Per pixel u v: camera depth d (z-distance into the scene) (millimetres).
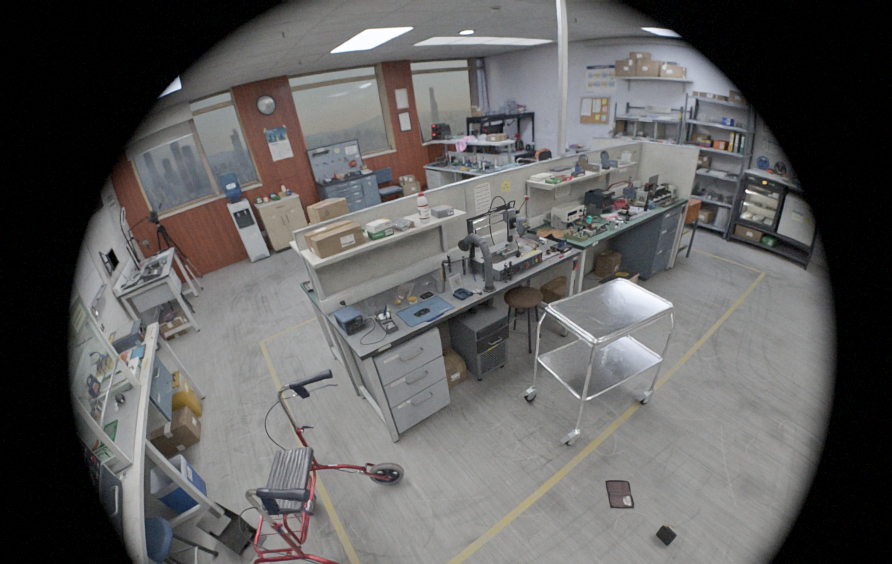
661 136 4411
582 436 2072
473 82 6514
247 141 4734
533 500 1788
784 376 2199
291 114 4910
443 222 1983
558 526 1660
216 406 2652
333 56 3984
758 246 3921
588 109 5229
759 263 3562
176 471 1607
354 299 2120
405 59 5439
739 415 2014
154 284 3218
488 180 2367
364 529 1756
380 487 1950
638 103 4555
